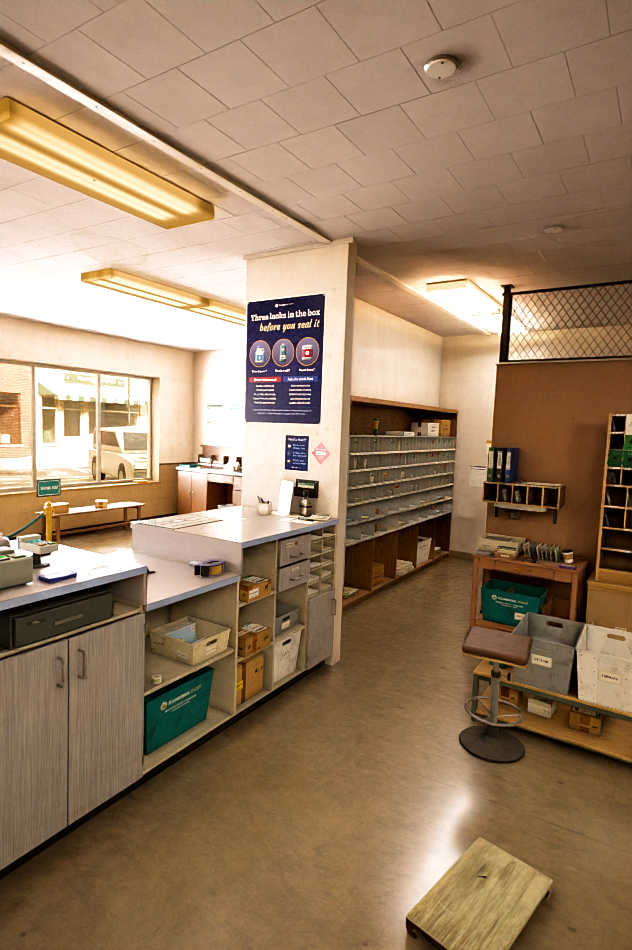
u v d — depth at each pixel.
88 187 2.958
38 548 2.348
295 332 4.079
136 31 1.890
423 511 6.956
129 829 2.408
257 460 4.345
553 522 4.789
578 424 4.642
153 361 9.408
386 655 4.314
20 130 2.411
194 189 3.112
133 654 2.482
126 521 8.825
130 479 9.423
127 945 1.892
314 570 3.886
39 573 2.322
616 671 2.946
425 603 5.644
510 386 4.915
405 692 3.722
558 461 4.742
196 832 2.401
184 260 4.468
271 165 2.791
